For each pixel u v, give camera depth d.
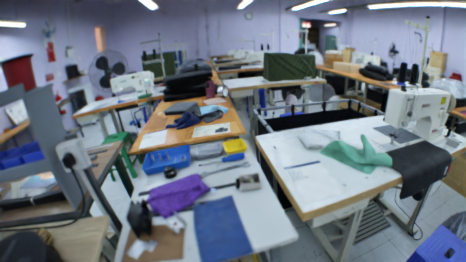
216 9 6.168
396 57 6.425
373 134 1.054
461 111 1.563
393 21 6.057
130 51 5.573
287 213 1.556
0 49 0.995
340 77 4.427
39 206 0.411
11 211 0.342
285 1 6.915
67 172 0.439
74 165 0.407
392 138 0.939
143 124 3.247
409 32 5.612
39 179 0.526
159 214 0.525
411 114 0.819
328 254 1.180
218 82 2.377
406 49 5.935
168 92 1.723
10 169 0.285
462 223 0.950
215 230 0.505
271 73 2.266
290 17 7.294
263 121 1.255
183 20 5.901
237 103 3.736
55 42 2.239
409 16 5.396
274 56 2.208
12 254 0.158
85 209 0.476
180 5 5.610
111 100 1.961
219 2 6.086
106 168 0.683
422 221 1.403
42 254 0.195
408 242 1.246
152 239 0.451
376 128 1.126
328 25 12.398
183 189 0.602
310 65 2.413
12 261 0.148
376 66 2.644
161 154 0.822
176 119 1.195
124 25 5.074
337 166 0.788
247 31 6.968
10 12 1.005
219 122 1.194
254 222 0.541
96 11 3.691
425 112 0.882
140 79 1.896
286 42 7.725
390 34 6.365
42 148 0.336
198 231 0.497
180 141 0.972
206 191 0.637
